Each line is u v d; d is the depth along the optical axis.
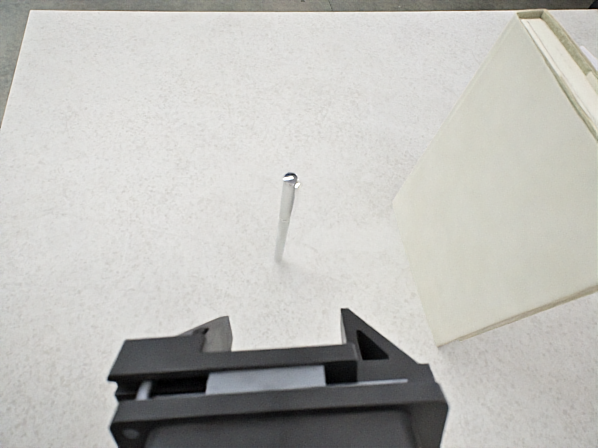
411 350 0.327
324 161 0.415
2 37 1.413
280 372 0.129
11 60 1.365
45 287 0.321
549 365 0.334
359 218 0.385
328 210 0.386
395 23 0.545
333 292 0.345
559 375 0.330
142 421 0.115
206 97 0.441
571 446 0.305
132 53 0.462
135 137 0.404
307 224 0.375
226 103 0.440
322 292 0.344
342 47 0.508
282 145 0.419
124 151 0.394
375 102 0.466
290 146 0.420
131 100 0.427
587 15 0.602
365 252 0.367
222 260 0.348
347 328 0.175
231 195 0.382
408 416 0.116
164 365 0.131
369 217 0.387
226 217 0.370
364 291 0.348
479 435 0.302
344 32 0.524
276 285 0.342
